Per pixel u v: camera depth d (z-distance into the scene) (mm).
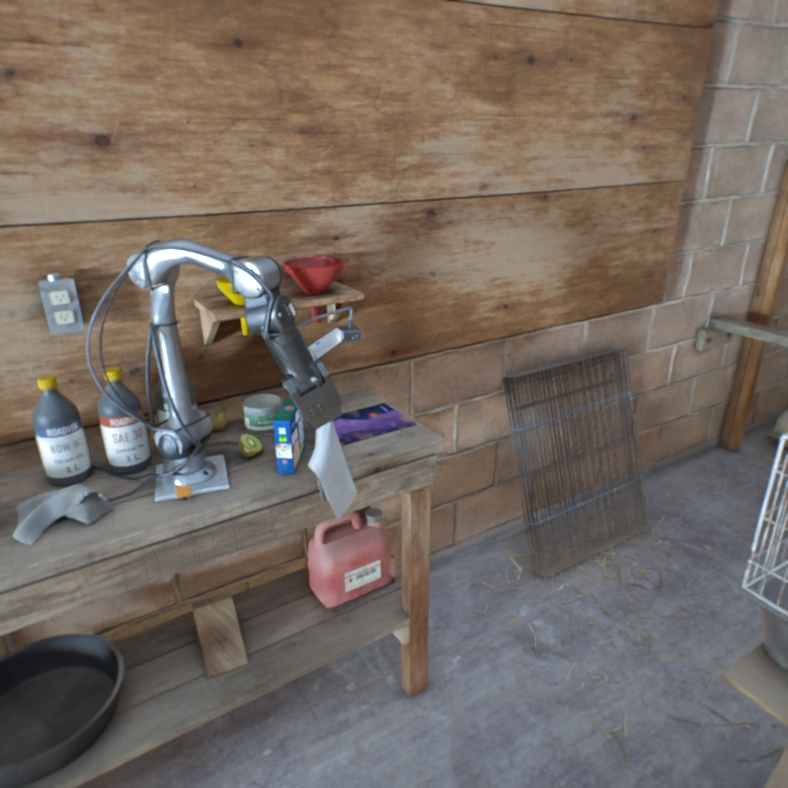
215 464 1383
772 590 1064
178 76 1315
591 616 2114
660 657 1953
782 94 2535
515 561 2384
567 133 1934
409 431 1552
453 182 1768
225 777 1601
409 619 1696
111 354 1427
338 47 1471
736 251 2745
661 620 2099
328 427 1234
